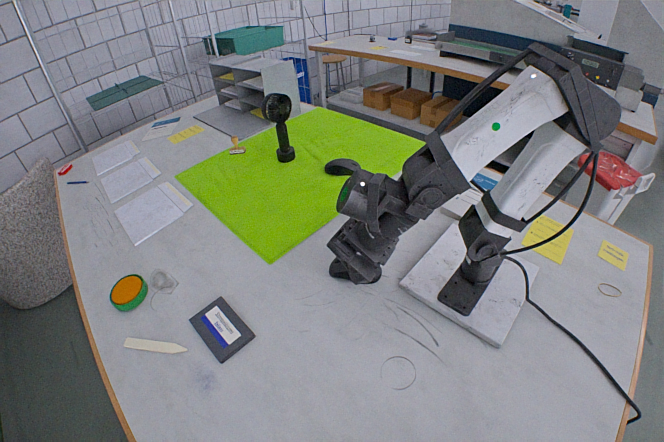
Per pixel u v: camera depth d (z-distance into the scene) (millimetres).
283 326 551
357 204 434
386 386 462
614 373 426
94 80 1821
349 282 620
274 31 2050
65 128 1808
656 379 995
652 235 1642
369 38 2600
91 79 1805
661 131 2924
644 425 873
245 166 969
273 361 501
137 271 657
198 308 582
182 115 1391
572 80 284
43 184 1295
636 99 1288
